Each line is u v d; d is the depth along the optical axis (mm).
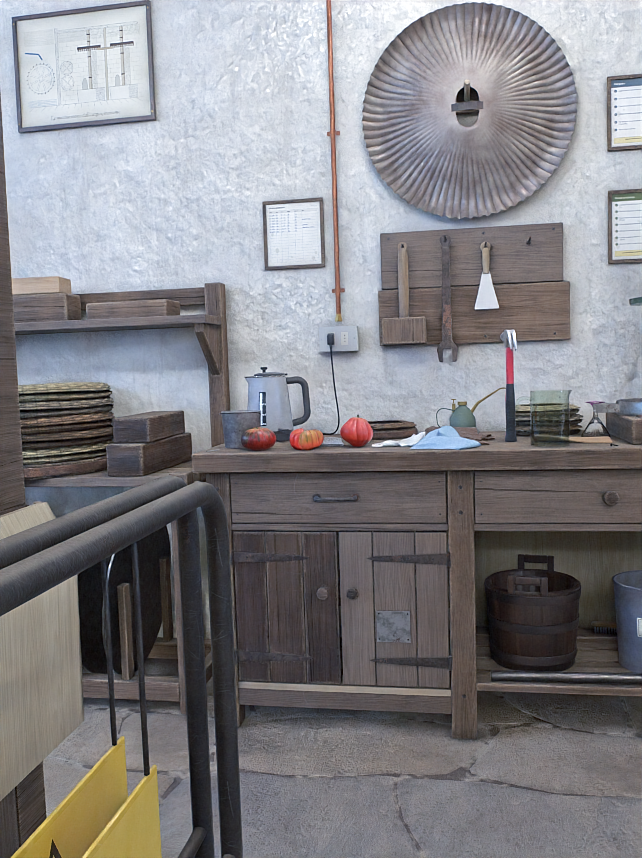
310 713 2442
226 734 952
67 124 2864
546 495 2138
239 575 2312
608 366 2625
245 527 2296
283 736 2294
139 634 710
